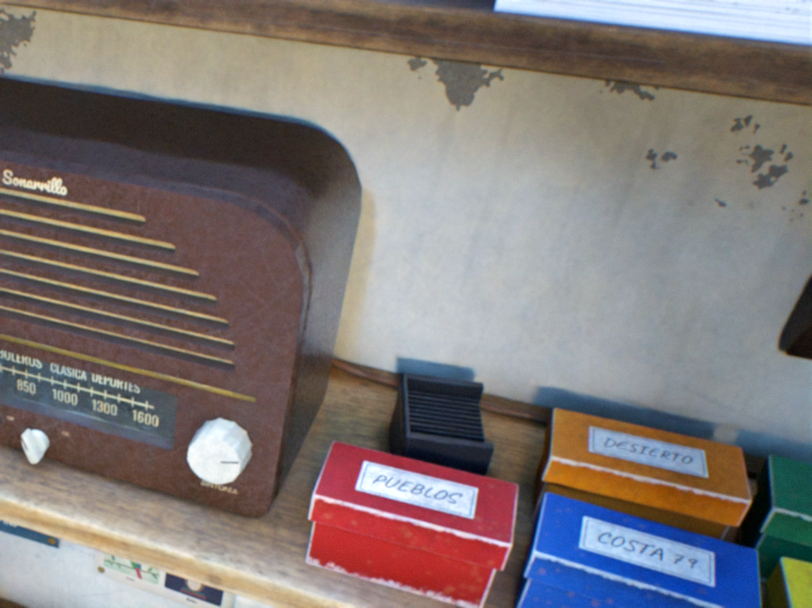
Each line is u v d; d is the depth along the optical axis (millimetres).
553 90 693
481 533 595
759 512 643
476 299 796
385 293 825
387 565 634
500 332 802
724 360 742
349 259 704
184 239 590
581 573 576
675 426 784
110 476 733
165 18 519
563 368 796
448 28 466
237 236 575
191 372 640
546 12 453
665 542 590
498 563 597
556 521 605
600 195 716
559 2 449
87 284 637
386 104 744
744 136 660
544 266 760
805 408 736
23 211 627
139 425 698
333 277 656
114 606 1180
